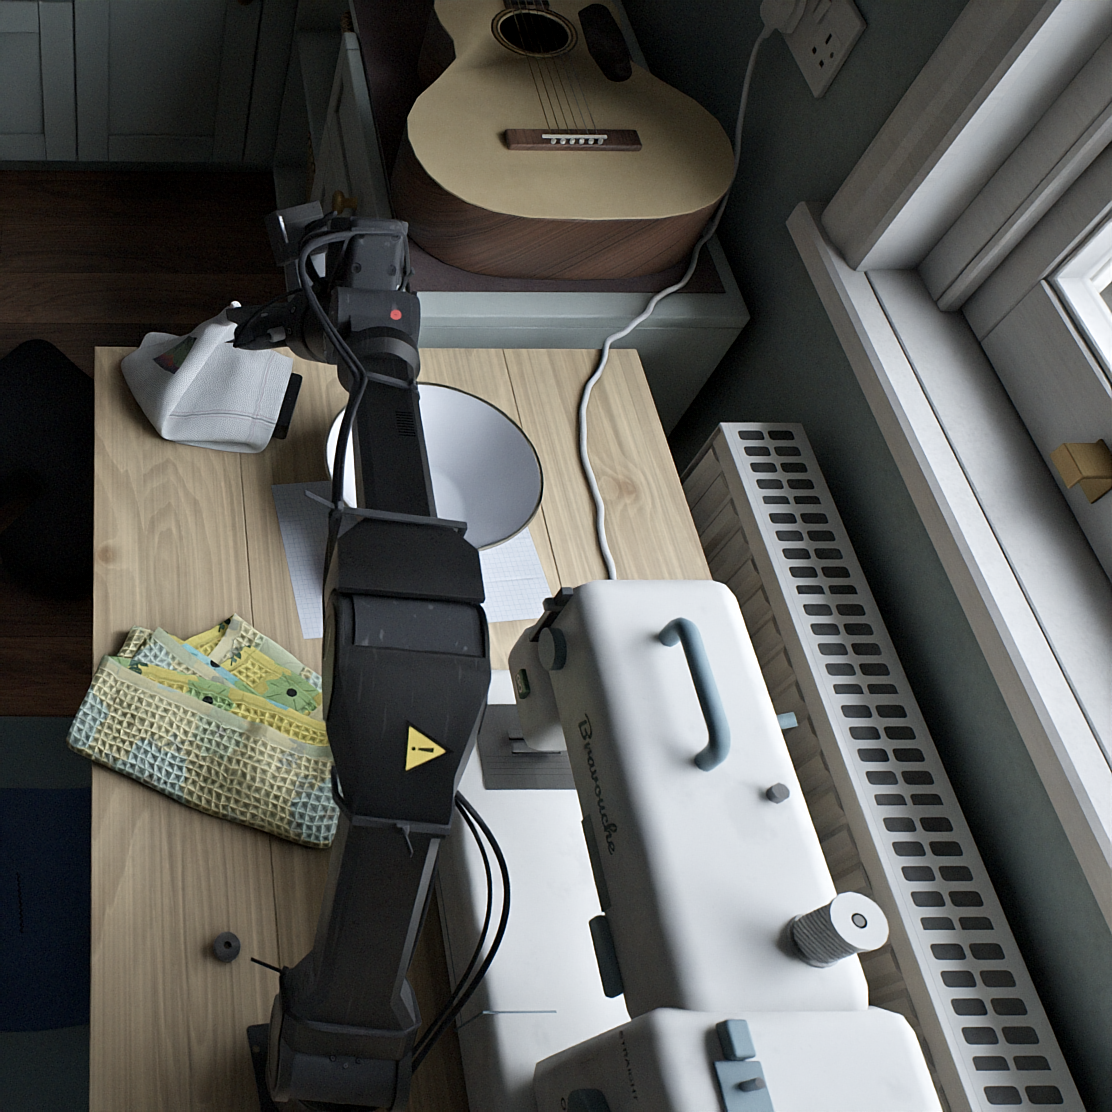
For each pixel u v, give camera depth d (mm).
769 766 665
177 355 1123
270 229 928
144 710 956
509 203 1230
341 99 1596
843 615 1050
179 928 890
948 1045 854
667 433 1459
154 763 940
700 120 1311
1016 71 934
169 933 888
